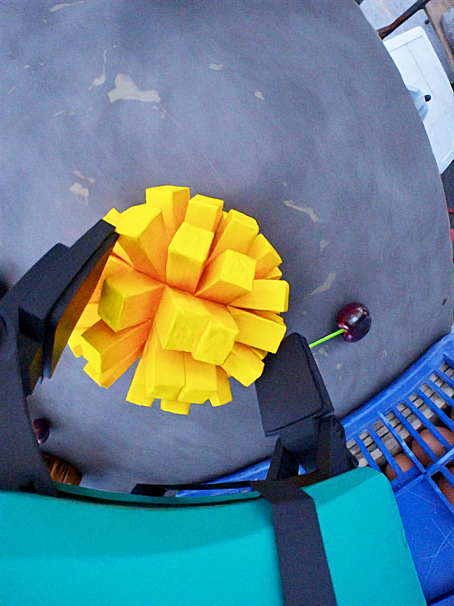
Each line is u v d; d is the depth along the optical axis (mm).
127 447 160
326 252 111
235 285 61
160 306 73
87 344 57
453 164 799
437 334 157
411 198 104
